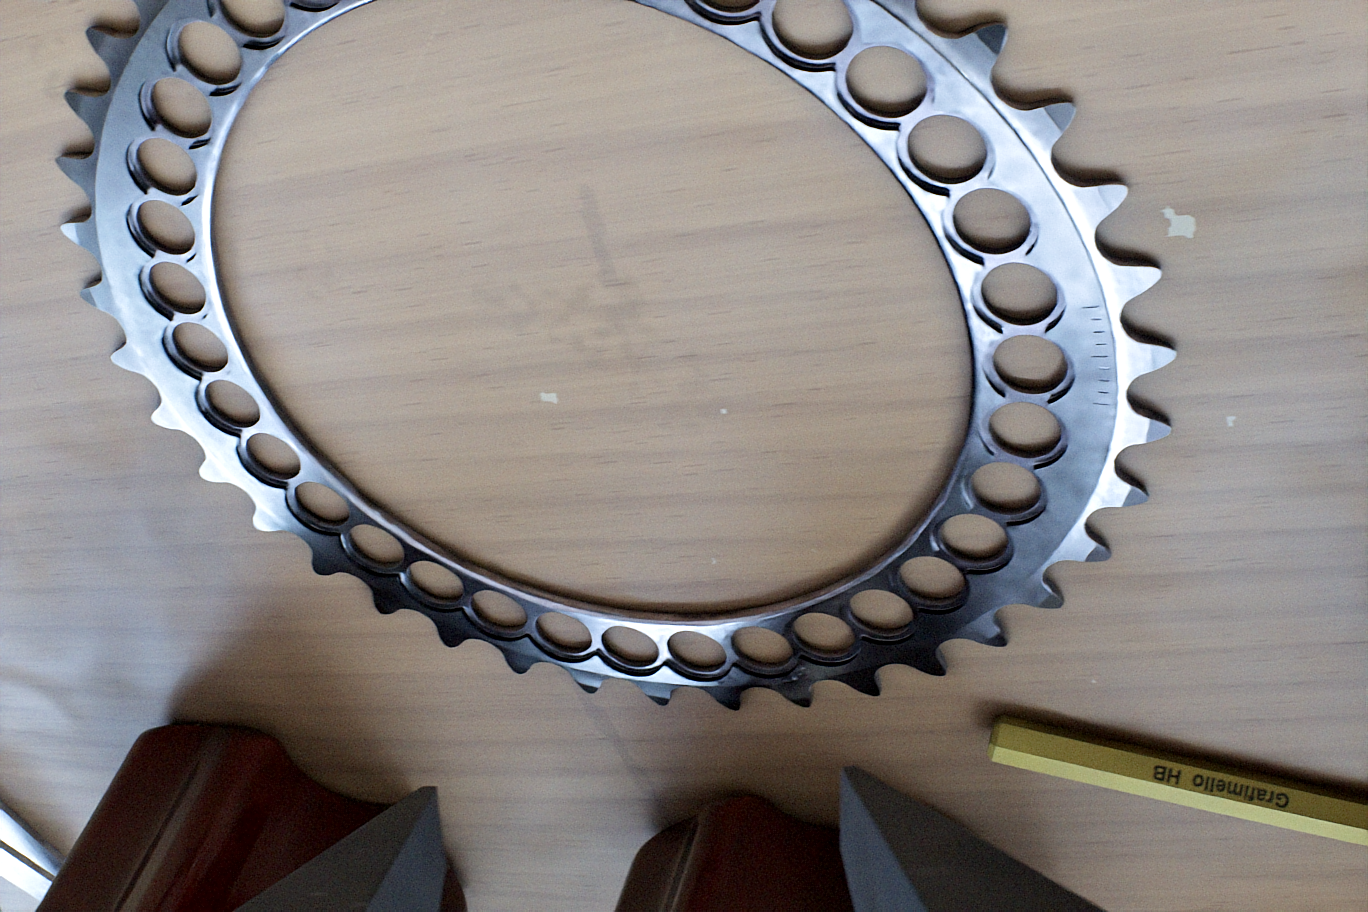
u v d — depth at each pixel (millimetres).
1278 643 268
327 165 255
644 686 310
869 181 233
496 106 241
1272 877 305
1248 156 216
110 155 261
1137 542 262
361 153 252
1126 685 282
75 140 265
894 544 275
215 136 254
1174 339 237
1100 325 235
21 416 312
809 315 251
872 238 239
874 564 277
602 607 301
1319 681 271
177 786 346
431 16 234
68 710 373
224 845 335
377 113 247
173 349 287
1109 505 256
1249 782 284
